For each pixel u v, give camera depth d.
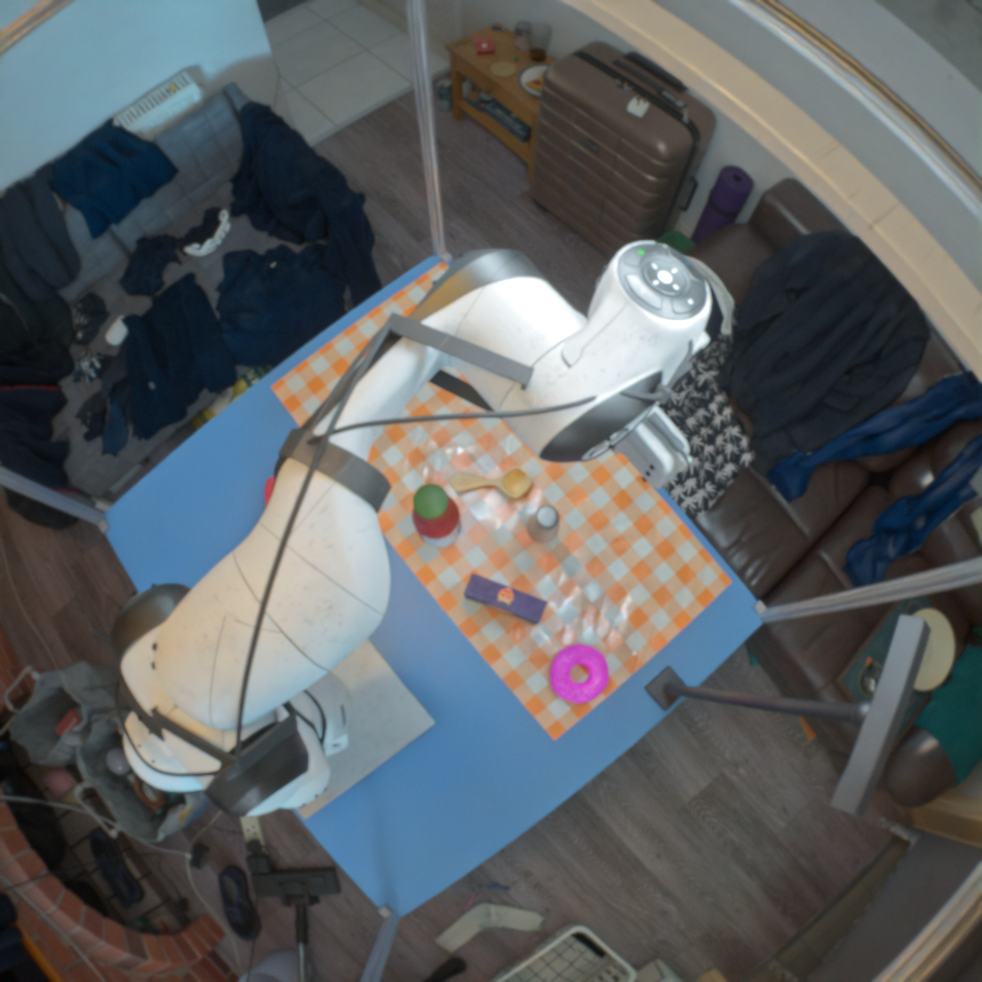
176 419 1.893
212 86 1.918
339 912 1.841
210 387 1.885
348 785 1.117
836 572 1.659
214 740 0.468
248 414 1.295
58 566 2.109
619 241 2.138
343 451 0.457
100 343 1.882
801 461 1.638
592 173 1.945
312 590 0.425
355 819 1.113
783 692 1.938
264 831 1.907
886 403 1.468
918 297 0.295
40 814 1.672
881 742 0.438
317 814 1.114
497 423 1.288
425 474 1.264
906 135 0.347
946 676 1.591
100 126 1.715
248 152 1.845
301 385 1.308
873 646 1.551
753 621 1.197
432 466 1.268
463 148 2.512
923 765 1.394
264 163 1.765
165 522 1.243
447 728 1.155
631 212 1.958
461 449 1.276
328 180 1.692
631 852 1.894
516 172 2.480
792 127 0.306
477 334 0.483
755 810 1.917
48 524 1.976
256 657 0.418
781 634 1.622
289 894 1.811
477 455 1.273
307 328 2.024
